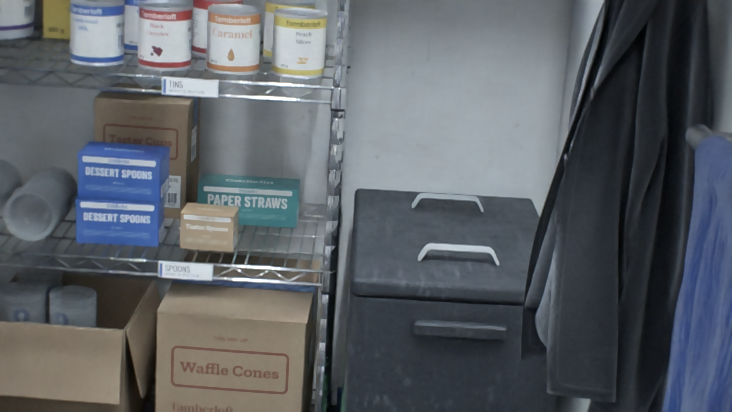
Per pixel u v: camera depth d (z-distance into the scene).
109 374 2.714
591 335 1.723
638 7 1.632
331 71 2.953
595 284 1.708
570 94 2.850
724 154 1.257
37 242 3.075
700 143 1.318
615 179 1.692
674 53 1.684
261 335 2.666
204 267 2.587
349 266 3.082
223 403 2.710
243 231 2.795
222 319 2.658
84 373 2.716
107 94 2.811
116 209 2.638
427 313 2.425
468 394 2.471
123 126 2.792
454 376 2.460
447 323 2.415
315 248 3.071
